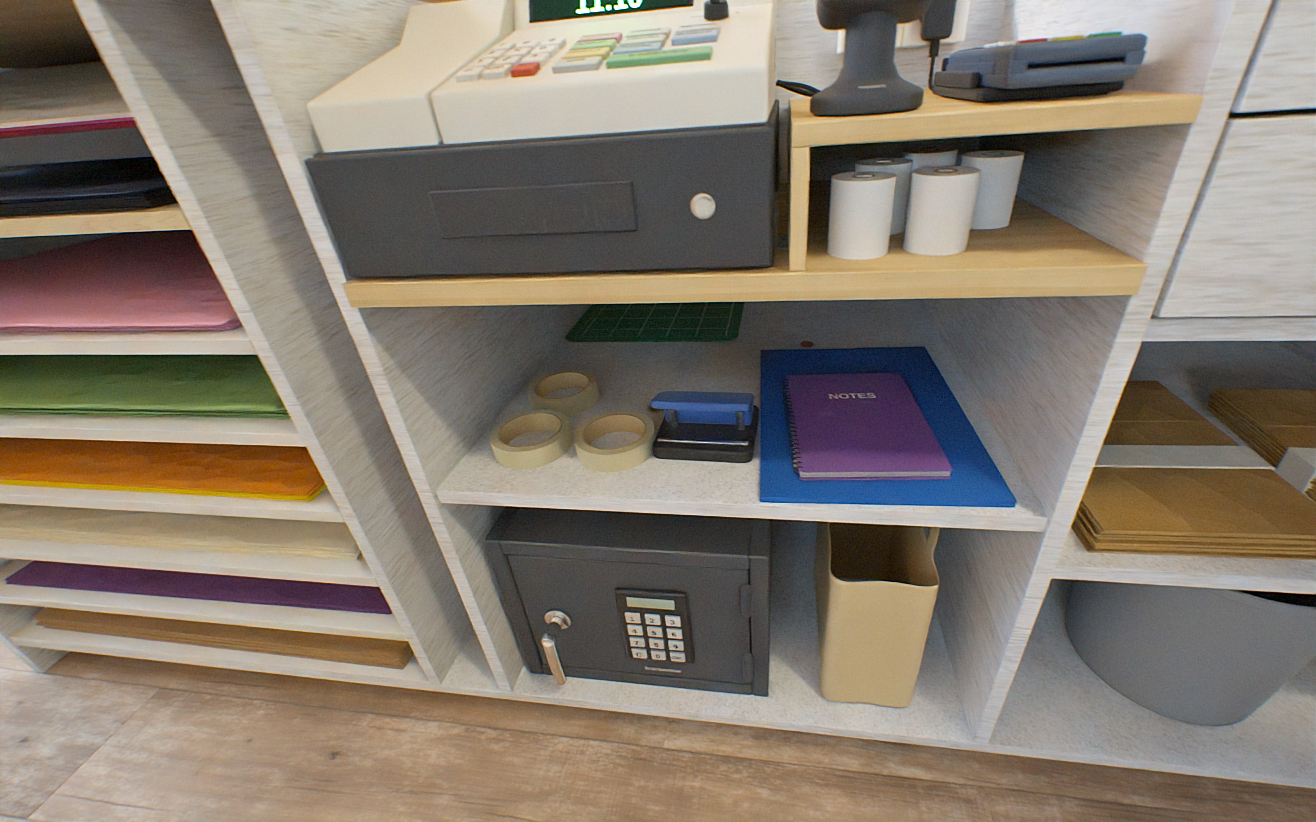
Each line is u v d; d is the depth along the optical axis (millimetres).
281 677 939
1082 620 750
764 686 742
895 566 829
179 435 611
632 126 393
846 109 367
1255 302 377
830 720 723
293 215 551
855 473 556
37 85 653
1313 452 592
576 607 717
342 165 418
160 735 865
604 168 391
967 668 710
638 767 774
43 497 711
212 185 473
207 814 762
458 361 645
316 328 581
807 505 541
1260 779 640
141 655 899
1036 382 530
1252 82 317
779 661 801
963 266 394
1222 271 370
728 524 668
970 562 705
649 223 406
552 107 394
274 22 406
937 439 606
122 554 768
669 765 773
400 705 879
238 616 798
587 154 387
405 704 880
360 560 722
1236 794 696
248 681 937
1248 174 340
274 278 532
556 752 800
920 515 523
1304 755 649
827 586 715
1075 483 474
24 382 708
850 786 735
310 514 648
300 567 721
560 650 773
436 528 628
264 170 520
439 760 802
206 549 757
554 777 771
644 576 666
